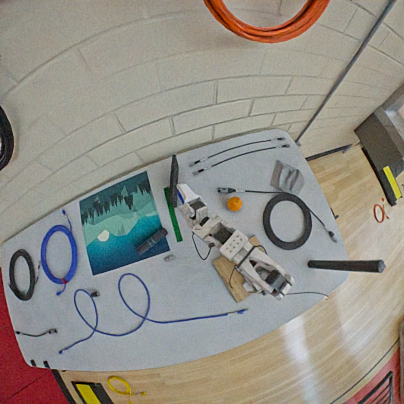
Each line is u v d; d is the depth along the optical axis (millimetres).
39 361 349
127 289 496
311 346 990
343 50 290
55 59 153
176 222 559
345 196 1377
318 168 1452
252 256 297
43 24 88
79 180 534
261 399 839
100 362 399
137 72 279
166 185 595
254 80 412
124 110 368
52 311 444
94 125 360
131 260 523
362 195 1385
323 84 466
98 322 453
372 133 881
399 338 833
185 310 483
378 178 1447
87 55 185
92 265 512
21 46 92
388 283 1094
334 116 748
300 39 267
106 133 410
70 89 229
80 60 186
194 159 623
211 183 597
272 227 557
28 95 174
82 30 135
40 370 634
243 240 303
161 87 349
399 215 1320
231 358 999
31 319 415
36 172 365
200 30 225
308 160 1440
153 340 447
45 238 515
